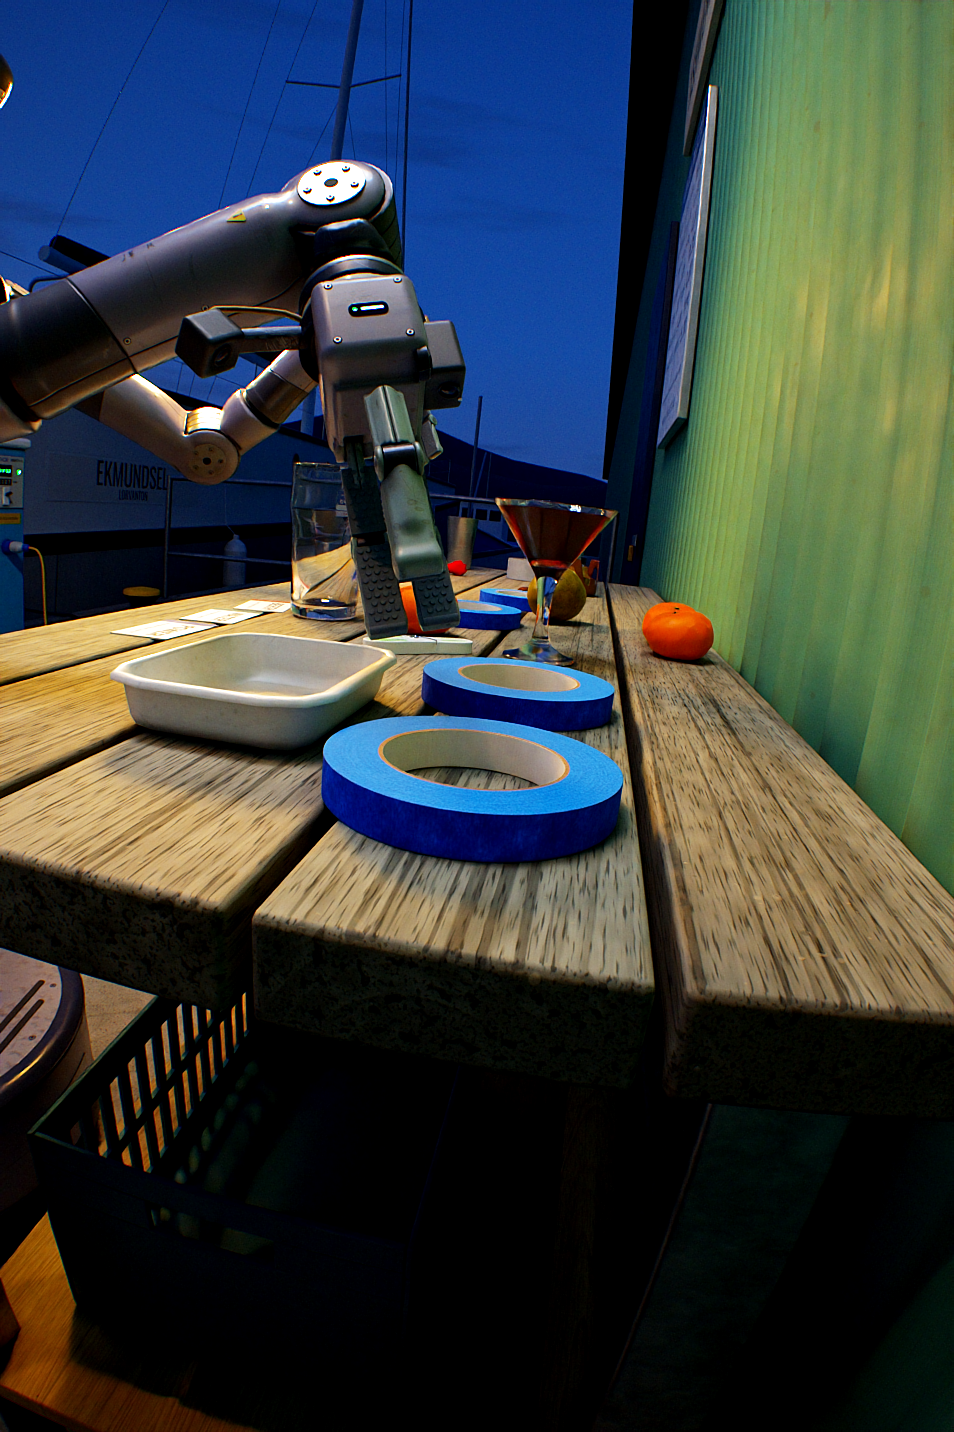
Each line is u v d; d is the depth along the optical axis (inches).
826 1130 9.80
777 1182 10.12
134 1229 18.27
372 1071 34.19
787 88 29.18
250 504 335.68
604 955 7.98
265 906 8.23
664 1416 11.90
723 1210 10.38
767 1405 13.07
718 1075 7.62
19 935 8.68
